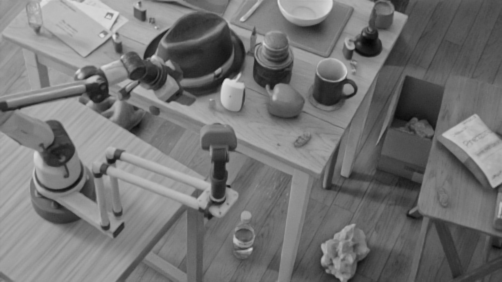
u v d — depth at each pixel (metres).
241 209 2.908
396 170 3.003
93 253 1.999
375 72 2.310
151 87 1.923
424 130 3.042
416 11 3.527
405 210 2.941
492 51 3.418
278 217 2.898
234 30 2.373
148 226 2.051
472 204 2.168
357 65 2.321
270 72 2.203
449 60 3.372
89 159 2.157
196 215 2.230
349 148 2.882
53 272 1.962
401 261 2.821
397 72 3.317
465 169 2.233
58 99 1.788
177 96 1.985
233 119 2.188
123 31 2.349
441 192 2.176
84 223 2.045
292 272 2.776
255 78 2.259
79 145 2.181
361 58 2.338
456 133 2.259
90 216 1.955
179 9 2.410
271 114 2.204
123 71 1.850
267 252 2.815
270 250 2.820
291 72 2.249
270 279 2.757
